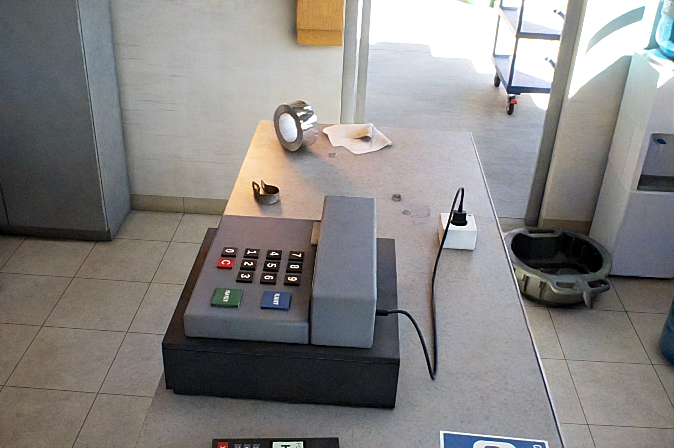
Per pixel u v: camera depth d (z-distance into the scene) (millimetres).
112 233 3196
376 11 7298
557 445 991
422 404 1052
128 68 3090
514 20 4862
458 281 1341
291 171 1724
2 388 2351
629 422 2342
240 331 996
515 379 1108
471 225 1438
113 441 2178
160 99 3157
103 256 3082
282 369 1008
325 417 1021
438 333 1201
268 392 1032
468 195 1654
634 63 2900
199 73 3088
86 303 2784
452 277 1352
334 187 1659
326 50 3012
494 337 1198
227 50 3031
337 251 1058
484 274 1366
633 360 2623
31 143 2908
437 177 1731
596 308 2904
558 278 2803
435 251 1431
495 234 1501
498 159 4168
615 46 2943
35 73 2753
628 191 2898
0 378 2392
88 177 2976
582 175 3249
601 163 3214
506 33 6762
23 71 2751
